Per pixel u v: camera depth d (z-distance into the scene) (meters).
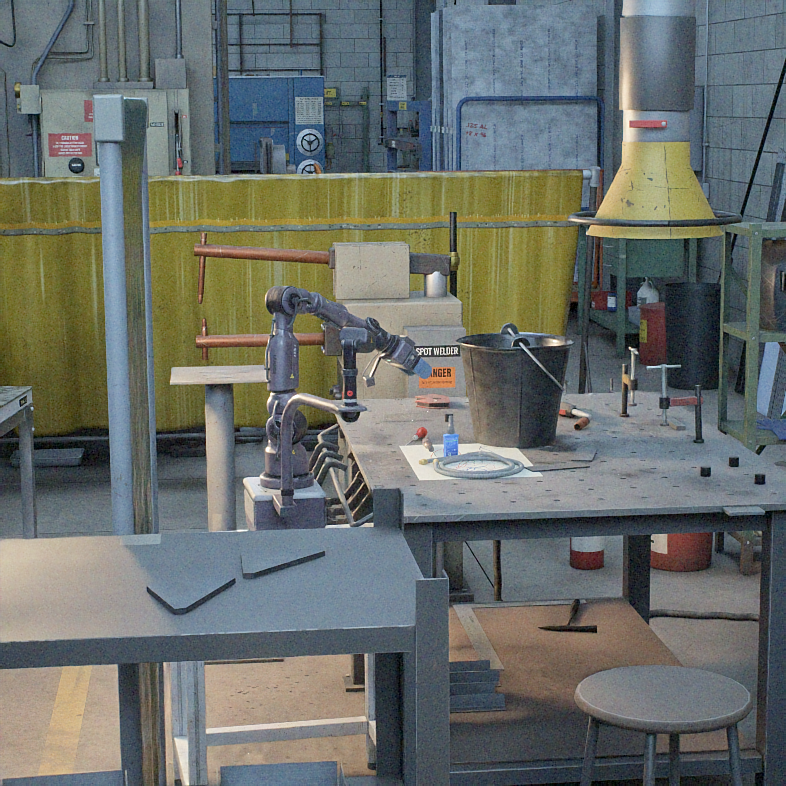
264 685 5.278
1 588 1.980
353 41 24.983
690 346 10.517
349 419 3.698
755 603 6.093
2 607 1.905
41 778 2.118
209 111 8.528
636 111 3.823
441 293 6.151
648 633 4.948
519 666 4.668
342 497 4.223
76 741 4.825
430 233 7.990
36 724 4.961
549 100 14.256
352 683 5.253
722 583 6.348
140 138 3.011
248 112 19.355
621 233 3.804
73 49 8.408
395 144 17.778
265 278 7.965
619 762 4.002
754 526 3.953
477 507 3.832
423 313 6.003
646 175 3.819
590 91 14.519
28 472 5.975
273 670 5.416
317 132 19.443
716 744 4.093
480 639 4.896
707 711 3.301
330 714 5.023
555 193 7.978
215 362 8.122
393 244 6.083
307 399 3.820
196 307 7.993
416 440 4.594
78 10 8.381
